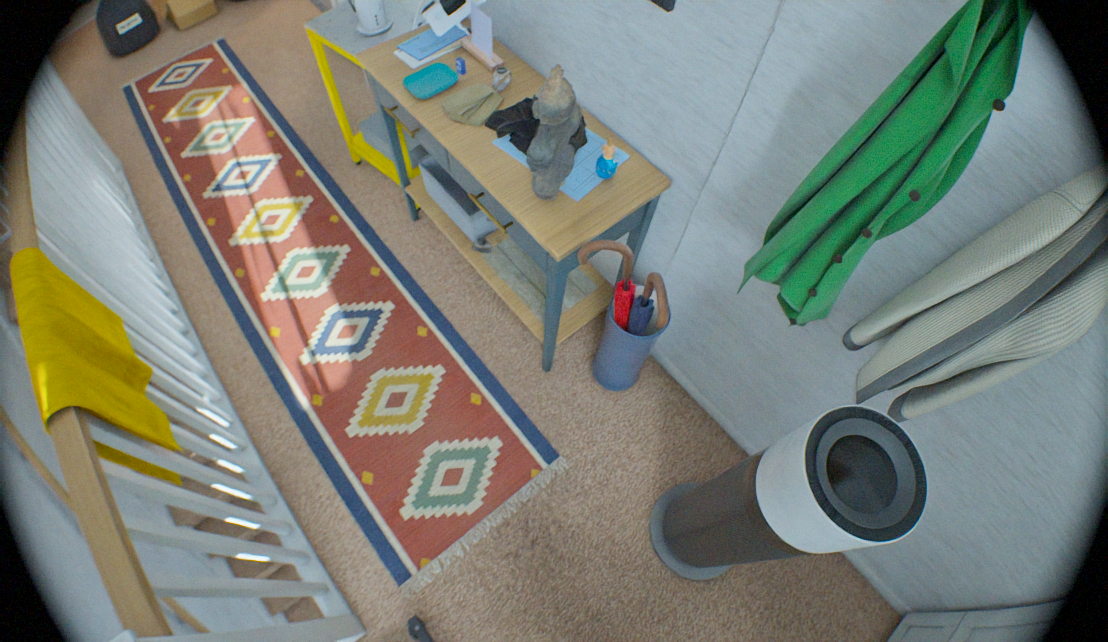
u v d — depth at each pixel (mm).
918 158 670
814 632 1523
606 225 1221
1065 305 582
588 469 1736
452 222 1923
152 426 1024
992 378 744
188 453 2607
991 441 953
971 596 1228
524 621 1509
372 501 1642
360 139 2194
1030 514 946
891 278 960
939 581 1314
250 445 1676
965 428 994
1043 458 862
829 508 793
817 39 808
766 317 1329
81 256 1237
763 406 1570
